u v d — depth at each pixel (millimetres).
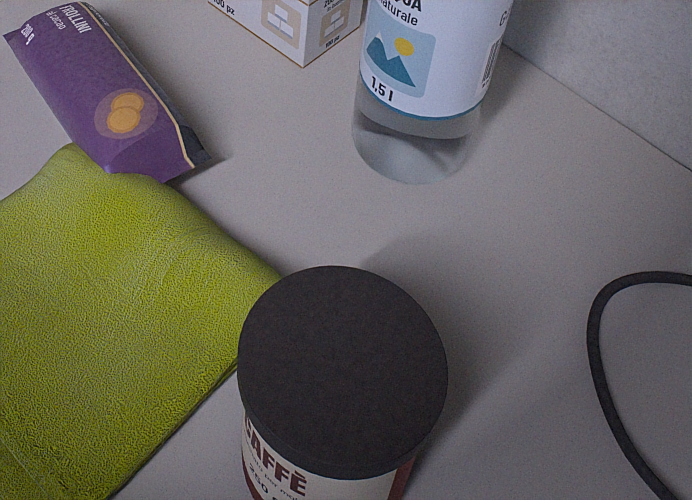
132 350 517
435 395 406
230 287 529
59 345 522
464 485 479
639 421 506
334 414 399
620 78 657
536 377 524
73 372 509
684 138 634
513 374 525
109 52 641
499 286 568
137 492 475
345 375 412
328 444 389
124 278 552
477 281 571
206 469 484
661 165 642
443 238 594
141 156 591
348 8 715
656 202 618
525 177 633
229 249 548
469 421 505
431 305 558
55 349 520
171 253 551
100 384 501
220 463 486
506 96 691
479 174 634
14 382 501
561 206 615
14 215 590
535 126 668
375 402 403
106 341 524
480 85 568
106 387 499
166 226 564
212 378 504
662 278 567
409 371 414
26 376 505
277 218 605
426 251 587
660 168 640
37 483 462
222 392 516
